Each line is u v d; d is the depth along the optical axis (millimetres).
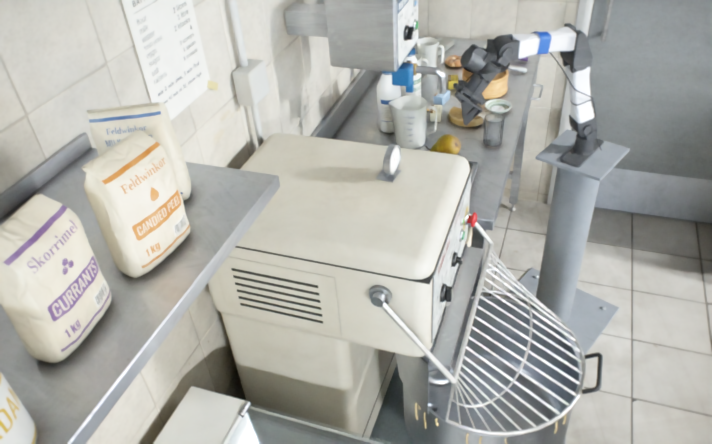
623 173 3031
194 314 1528
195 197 943
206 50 1395
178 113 1321
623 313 2636
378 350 1738
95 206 744
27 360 704
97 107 1100
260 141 1652
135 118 839
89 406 648
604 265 2877
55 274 648
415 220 1282
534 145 3101
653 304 2665
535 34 1831
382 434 1834
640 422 2221
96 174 715
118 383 674
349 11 1584
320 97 2077
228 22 1463
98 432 1247
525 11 2718
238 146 1603
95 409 646
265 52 1660
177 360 1487
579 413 2265
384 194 1363
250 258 1318
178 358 1490
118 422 1305
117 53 1126
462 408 1776
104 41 1091
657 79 2707
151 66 1212
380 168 1448
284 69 1785
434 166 1439
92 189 732
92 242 870
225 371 1735
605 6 2598
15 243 624
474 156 2034
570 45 1839
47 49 976
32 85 960
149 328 731
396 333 1306
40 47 963
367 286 1247
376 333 1329
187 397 1449
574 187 2151
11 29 909
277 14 1690
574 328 2570
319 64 2023
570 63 1887
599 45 2702
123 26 1130
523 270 2886
